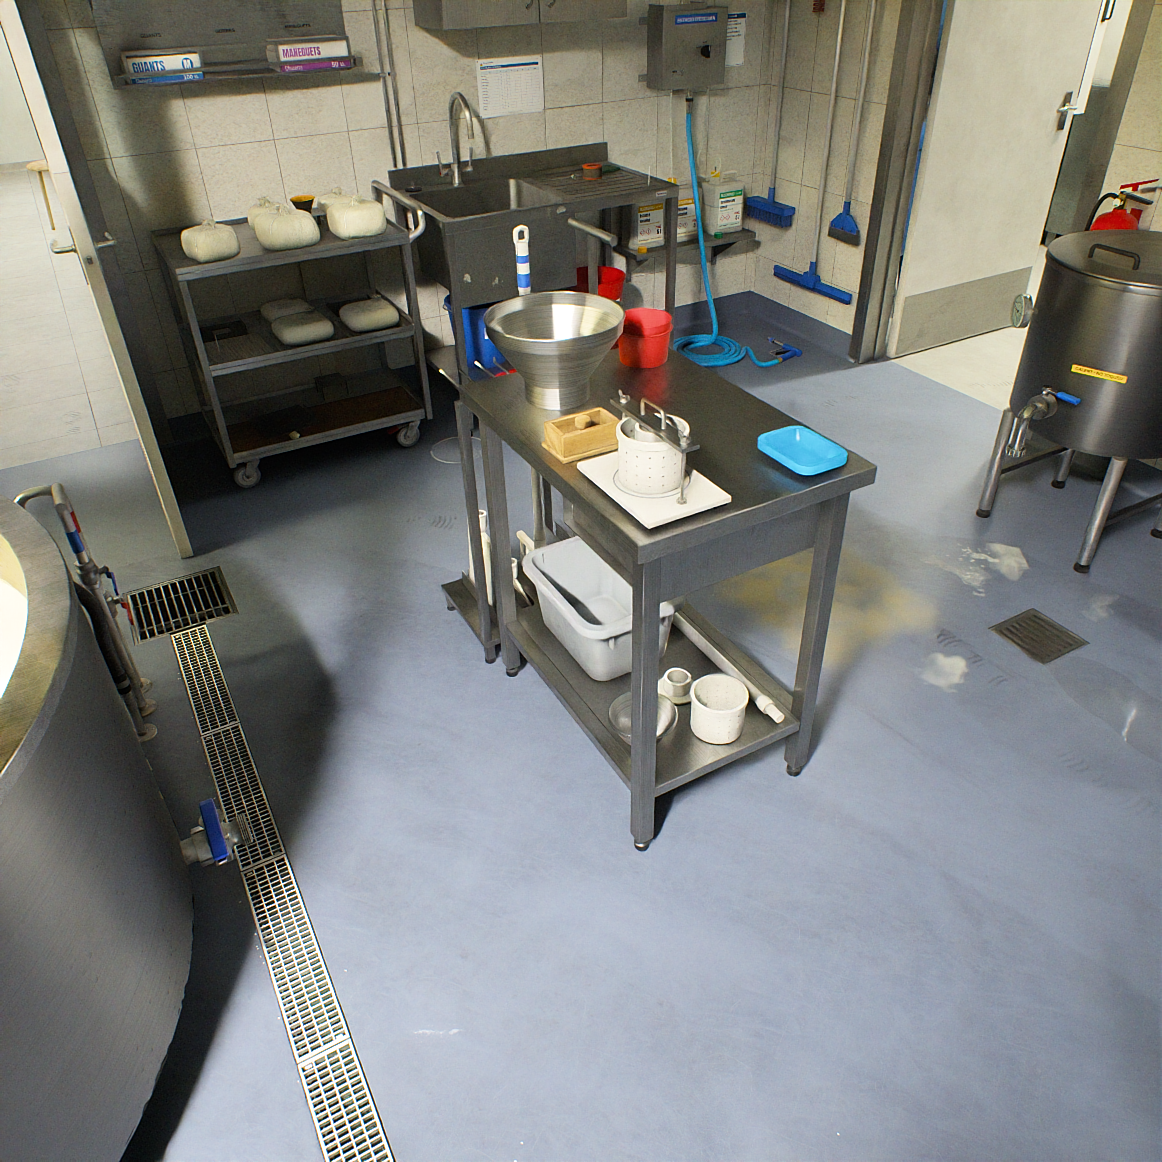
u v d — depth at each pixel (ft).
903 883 6.662
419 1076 5.614
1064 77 13.422
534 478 8.595
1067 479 11.391
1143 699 8.168
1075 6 12.855
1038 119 13.583
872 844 6.950
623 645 7.363
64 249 8.476
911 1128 5.309
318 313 11.440
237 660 8.892
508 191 12.952
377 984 6.113
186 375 12.347
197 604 10.304
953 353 14.783
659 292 15.434
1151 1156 5.161
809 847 6.940
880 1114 5.375
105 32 10.124
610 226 14.199
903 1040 5.728
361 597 9.693
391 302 12.277
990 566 9.898
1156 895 6.533
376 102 11.834
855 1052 5.674
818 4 12.797
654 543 5.207
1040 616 9.177
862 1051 5.678
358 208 10.710
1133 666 8.530
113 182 10.858
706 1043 5.740
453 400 13.731
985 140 13.270
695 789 7.432
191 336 11.572
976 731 7.892
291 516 11.083
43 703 4.211
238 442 11.647
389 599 9.653
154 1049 5.142
